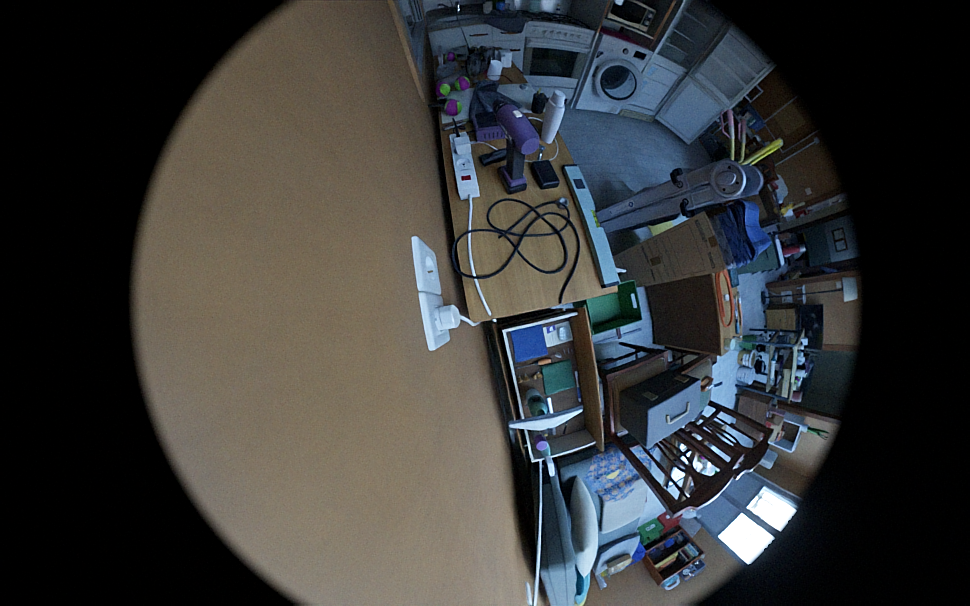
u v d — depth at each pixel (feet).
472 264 1.441
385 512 0.212
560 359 2.868
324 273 0.275
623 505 2.127
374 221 0.474
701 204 1.524
